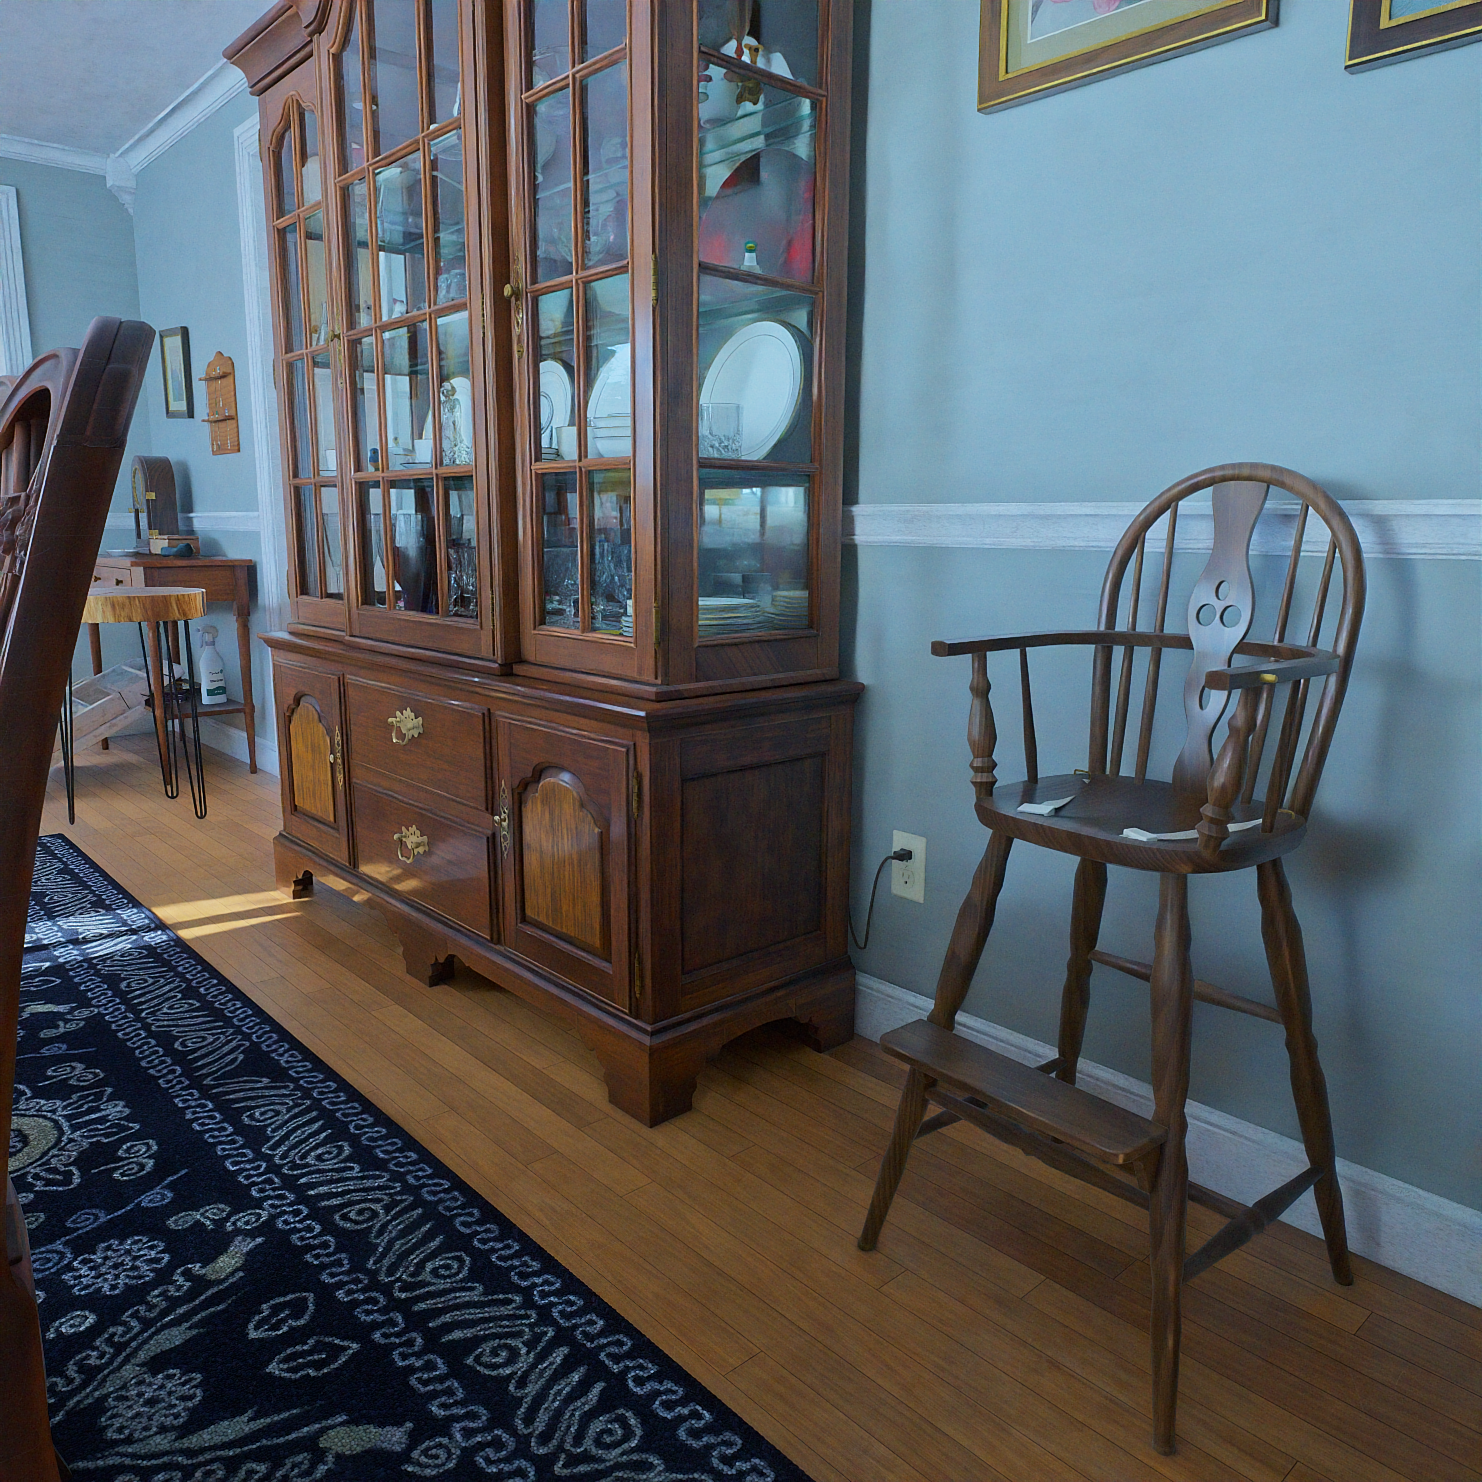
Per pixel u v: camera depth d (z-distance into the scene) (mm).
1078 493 1584
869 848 1962
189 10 3146
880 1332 1270
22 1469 649
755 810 1791
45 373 775
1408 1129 1360
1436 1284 1344
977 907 1312
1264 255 1361
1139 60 1417
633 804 1645
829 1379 1199
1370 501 1297
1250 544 1407
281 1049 1932
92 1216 1461
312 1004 2125
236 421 3927
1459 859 1285
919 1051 1265
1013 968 1766
